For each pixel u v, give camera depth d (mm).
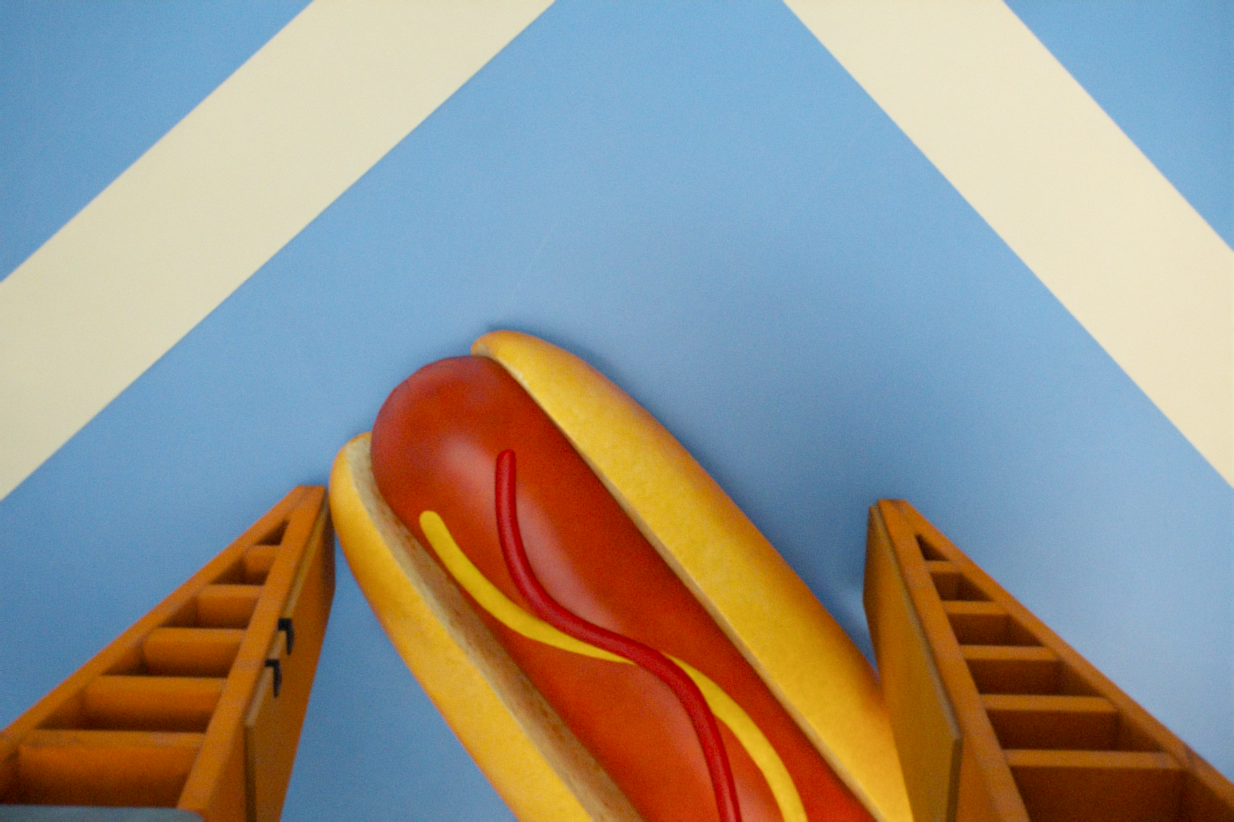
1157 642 311
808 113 308
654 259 308
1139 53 308
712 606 281
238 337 308
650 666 278
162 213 307
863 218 309
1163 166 309
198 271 307
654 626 280
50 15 306
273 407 308
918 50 308
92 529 309
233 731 224
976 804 222
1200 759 225
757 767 280
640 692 279
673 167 308
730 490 310
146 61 307
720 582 280
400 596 280
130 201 307
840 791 286
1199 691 311
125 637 247
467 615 287
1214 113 309
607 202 308
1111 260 309
